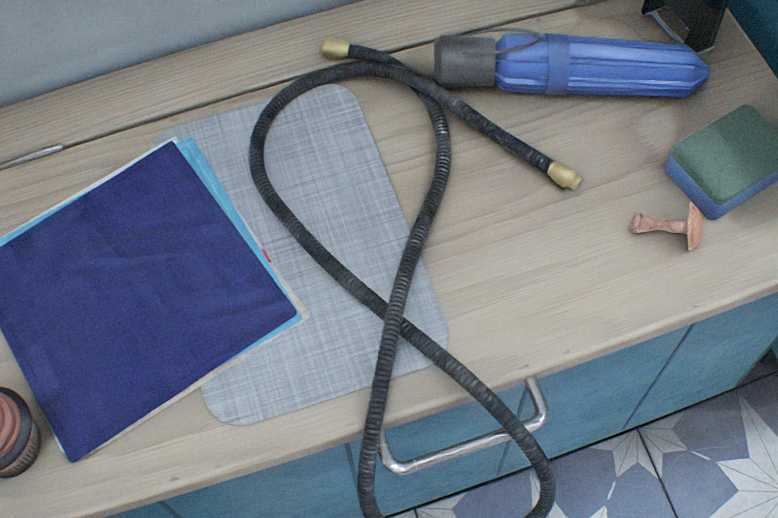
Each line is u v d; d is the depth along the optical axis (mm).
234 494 725
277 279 673
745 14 883
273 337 652
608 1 814
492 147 733
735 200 682
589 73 723
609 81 727
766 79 767
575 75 725
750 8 870
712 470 1047
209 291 668
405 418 631
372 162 727
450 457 617
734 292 664
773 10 832
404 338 644
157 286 672
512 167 723
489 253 686
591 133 739
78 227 700
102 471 608
